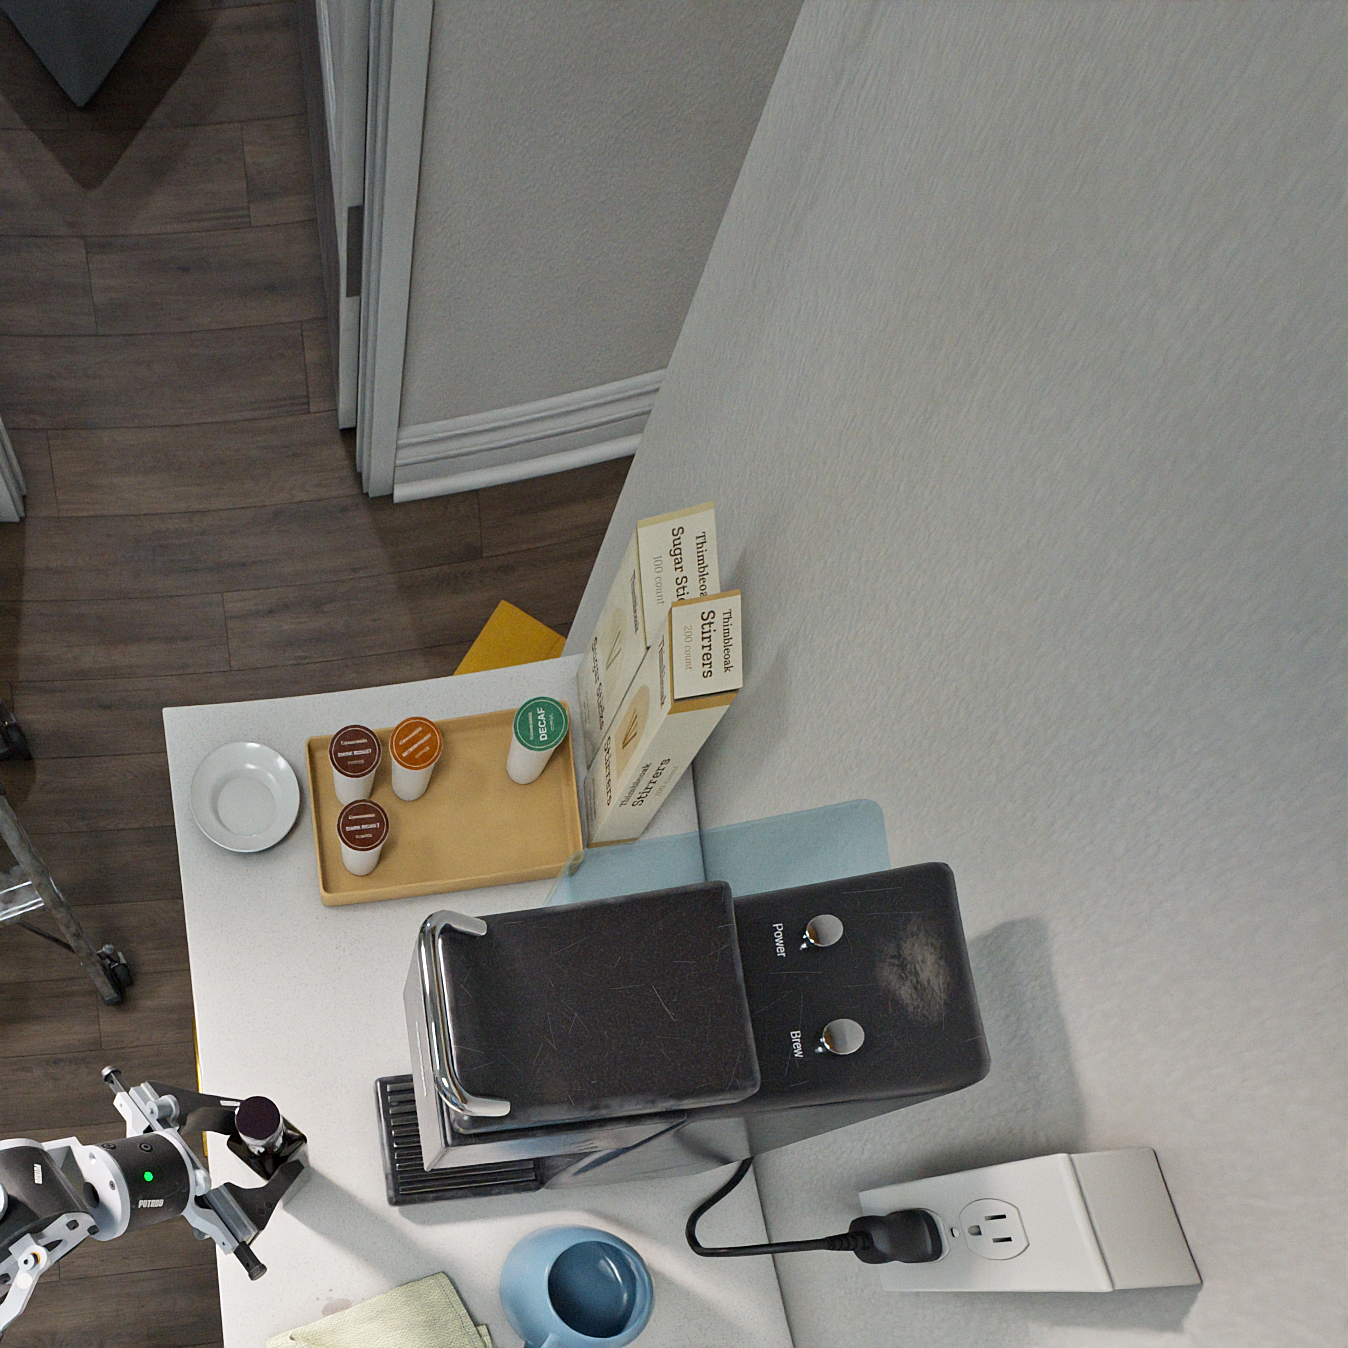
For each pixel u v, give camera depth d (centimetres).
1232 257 37.0
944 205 48.8
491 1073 35.2
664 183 148.0
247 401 179.3
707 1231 62.8
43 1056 159.0
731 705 63.8
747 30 138.4
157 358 180.3
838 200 56.0
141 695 170.7
